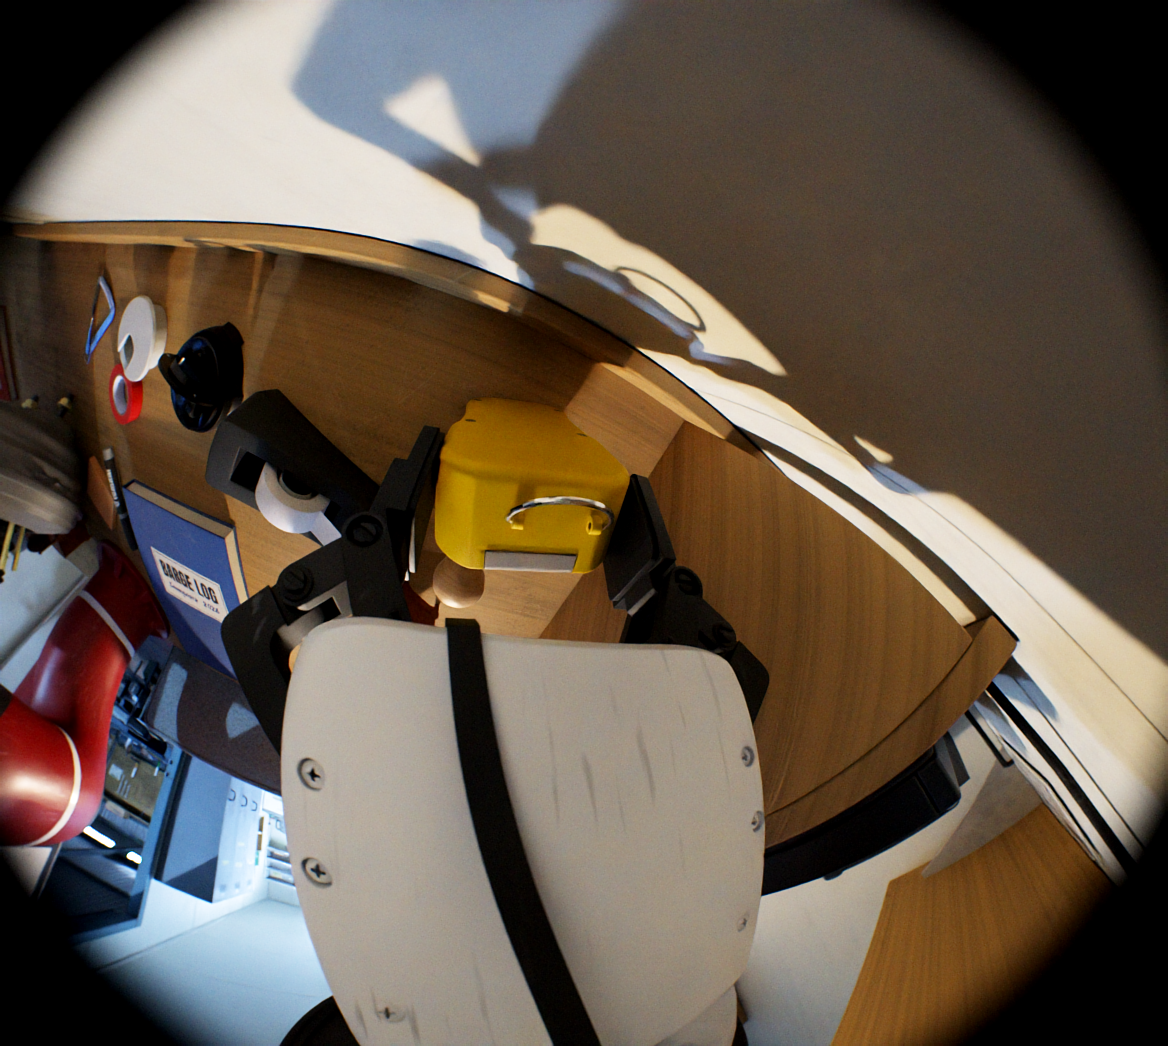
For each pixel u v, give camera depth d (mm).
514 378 187
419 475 79
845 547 102
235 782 736
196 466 130
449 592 170
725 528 167
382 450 188
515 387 190
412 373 168
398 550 71
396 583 60
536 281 104
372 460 190
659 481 233
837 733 74
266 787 210
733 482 171
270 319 109
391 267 99
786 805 74
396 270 105
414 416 183
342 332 138
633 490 112
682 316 73
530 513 93
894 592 75
